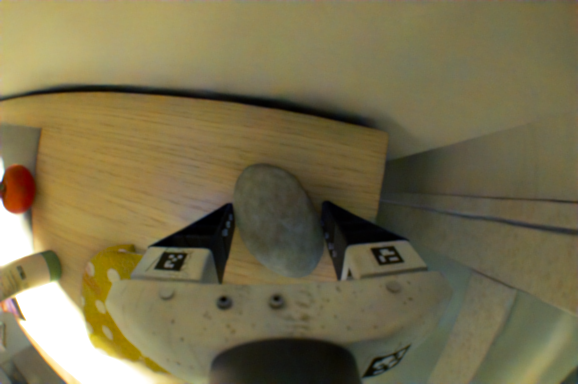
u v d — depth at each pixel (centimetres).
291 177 17.1
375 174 18.7
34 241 19.6
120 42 11.5
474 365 11.0
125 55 13.4
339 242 13.0
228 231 15.3
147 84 19.5
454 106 12.8
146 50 12.8
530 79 6.6
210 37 11.1
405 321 6.7
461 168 18.2
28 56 10.3
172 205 19.1
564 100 5.8
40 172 19.5
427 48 8.4
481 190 15.1
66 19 7.6
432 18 6.6
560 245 7.1
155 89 20.8
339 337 6.4
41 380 56.1
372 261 10.3
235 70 15.0
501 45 6.0
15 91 19.4
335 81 14.2
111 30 10.0
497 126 13.0
